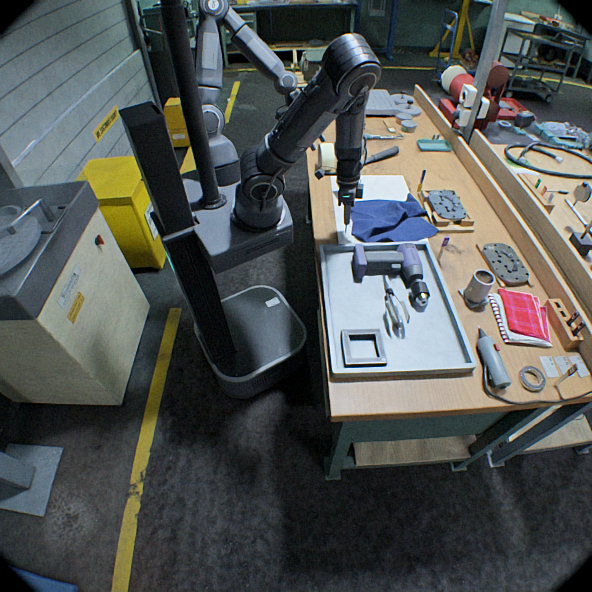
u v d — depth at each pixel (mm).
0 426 1549
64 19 1839
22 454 1474
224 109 4003
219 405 1658
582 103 4407
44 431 1564
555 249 997
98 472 1449
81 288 1316
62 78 1921
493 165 1313
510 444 1309
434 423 1079
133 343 1756
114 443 1537
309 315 1999
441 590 1144
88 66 2199
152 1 3334
